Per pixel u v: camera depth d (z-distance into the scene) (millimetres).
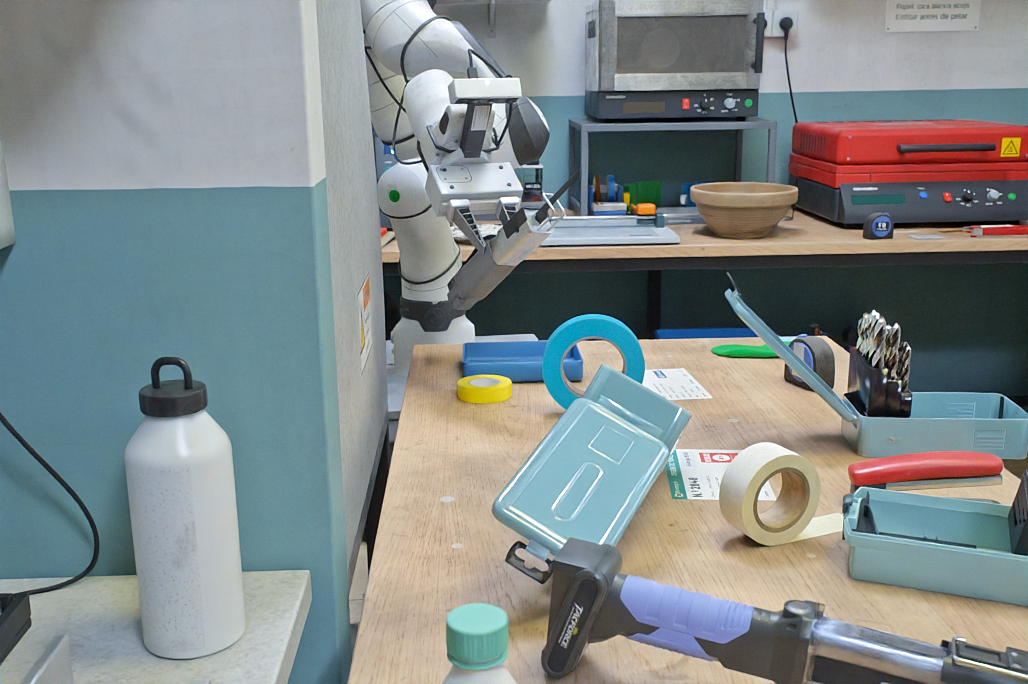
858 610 868
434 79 1503
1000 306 3679
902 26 3430
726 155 3515
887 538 899
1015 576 867
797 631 703
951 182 3007
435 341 1912
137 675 751
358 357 1271
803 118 3495
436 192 1393
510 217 1392
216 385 869
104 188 826
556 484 897
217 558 762
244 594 865
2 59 800
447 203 1385
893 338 1180
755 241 2816
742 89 3065
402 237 1863
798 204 3343
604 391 1010
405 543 1000
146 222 834
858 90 3479
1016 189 3002
